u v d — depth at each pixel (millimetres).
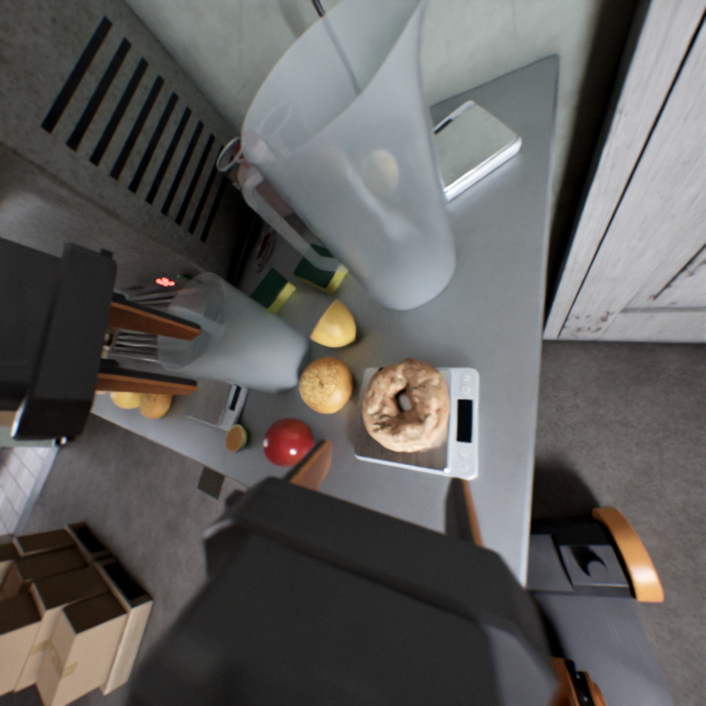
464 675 63
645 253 538
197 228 474
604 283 645
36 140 312
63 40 324
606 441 843
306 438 312
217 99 485
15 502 3061
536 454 918
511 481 237
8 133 295
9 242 139
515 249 294
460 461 251
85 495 2333
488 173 337
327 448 167
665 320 735
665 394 810
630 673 594
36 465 3074
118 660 1457
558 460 886
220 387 443
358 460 311
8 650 1300
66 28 326
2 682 1295
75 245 167
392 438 249
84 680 1354
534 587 690
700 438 753
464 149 341
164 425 524
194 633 65
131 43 378
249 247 545
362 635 68
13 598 1467
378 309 358
